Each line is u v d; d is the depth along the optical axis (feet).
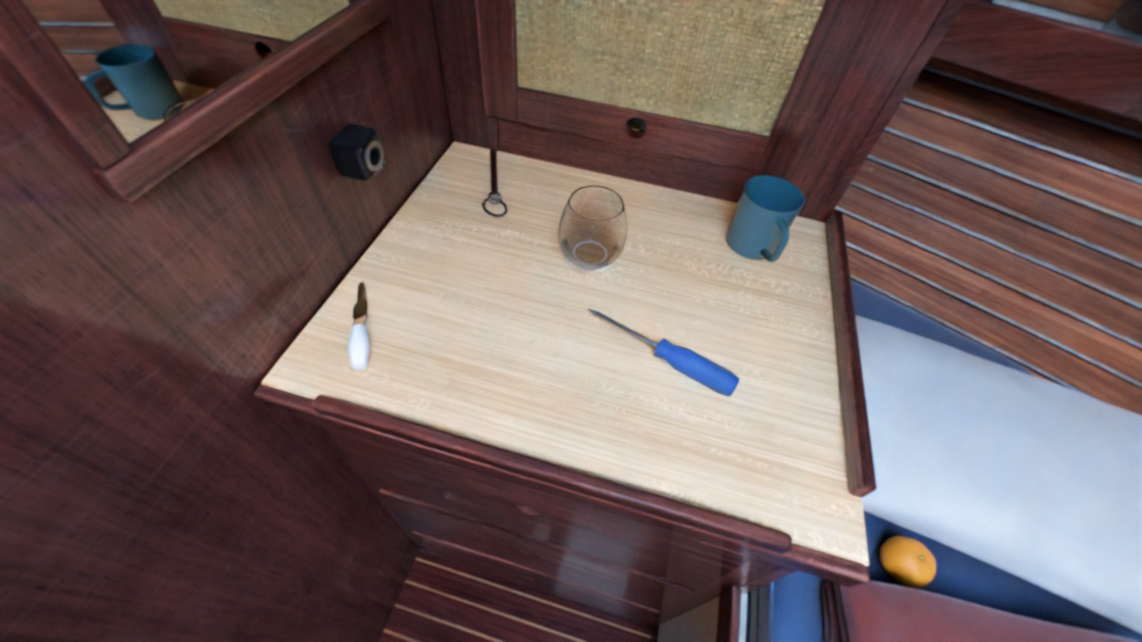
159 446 1.408
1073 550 1.901
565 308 2.024
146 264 1.239
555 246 2.255
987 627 1.713
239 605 1.946
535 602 3.892
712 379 1.757
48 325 1.063
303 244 1.782
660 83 2.140
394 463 1.979
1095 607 1.912
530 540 2.380
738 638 2.065
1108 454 2.095
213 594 1.784
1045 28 2.046
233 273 1.509
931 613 1.726
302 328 1.895
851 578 1.453
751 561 1.879
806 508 1.562
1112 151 2.481
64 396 1.130
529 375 1.810
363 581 3.098
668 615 3.238
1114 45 1.958
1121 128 2.458
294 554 2.242
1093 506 1.959
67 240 1.058
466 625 3.767
